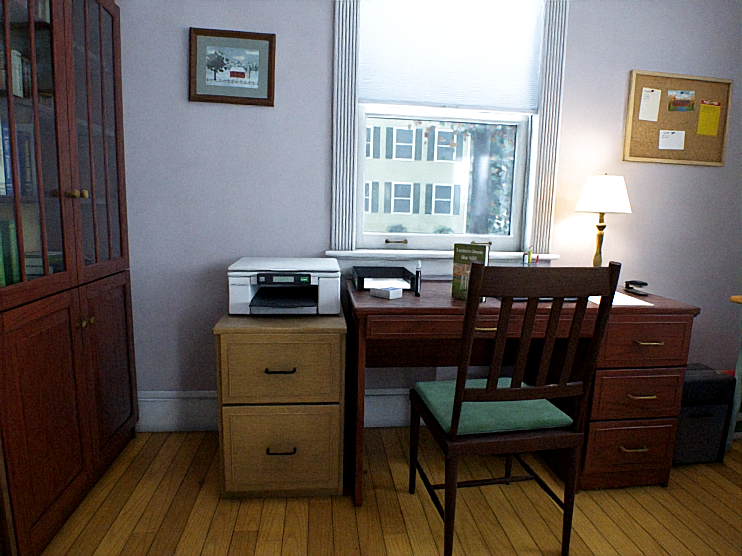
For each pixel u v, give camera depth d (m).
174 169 2.001
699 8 2.154
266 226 2.085
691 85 2.198
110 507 1.599
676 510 1.660
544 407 1.488
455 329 1.575
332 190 2.075
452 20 2.051
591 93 2.160
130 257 2.038
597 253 2.110
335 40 1.973
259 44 1.946
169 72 1.936
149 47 1.911
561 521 1.599
